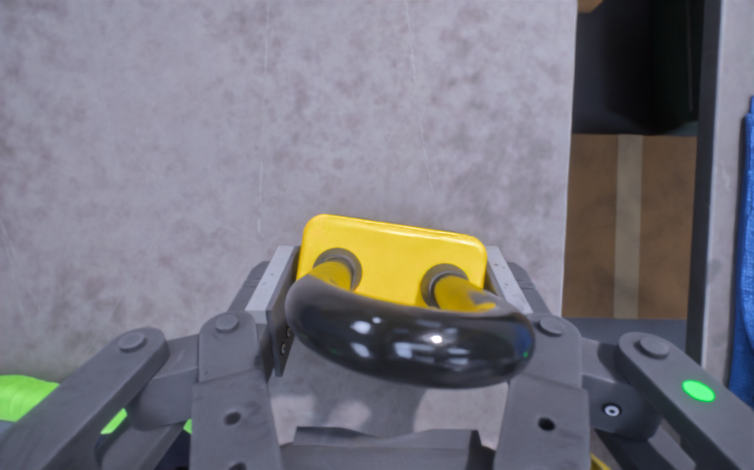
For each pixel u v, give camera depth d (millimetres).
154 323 163
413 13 162
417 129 163
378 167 163
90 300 162
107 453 82
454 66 163
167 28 161
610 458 1055
